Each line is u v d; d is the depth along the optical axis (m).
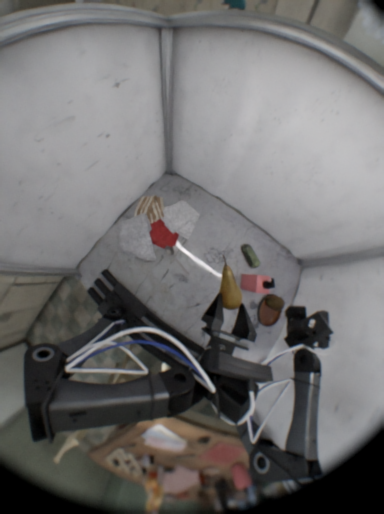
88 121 0.225
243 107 0.248
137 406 0.059
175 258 0.539
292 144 0.229
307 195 0.287
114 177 0.440
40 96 0.104
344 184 0.160
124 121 0.308
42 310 0.911
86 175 0.330
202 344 0.373
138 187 0.609
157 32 0.135
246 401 0.054
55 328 0.842
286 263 0.503
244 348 0.144
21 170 0.150
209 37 0.125
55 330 0.831
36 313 0.771
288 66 0.095
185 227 0.586
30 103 0.097
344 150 0.118
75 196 0.327
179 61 0.218
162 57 0.205
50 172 0.217
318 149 0.175
